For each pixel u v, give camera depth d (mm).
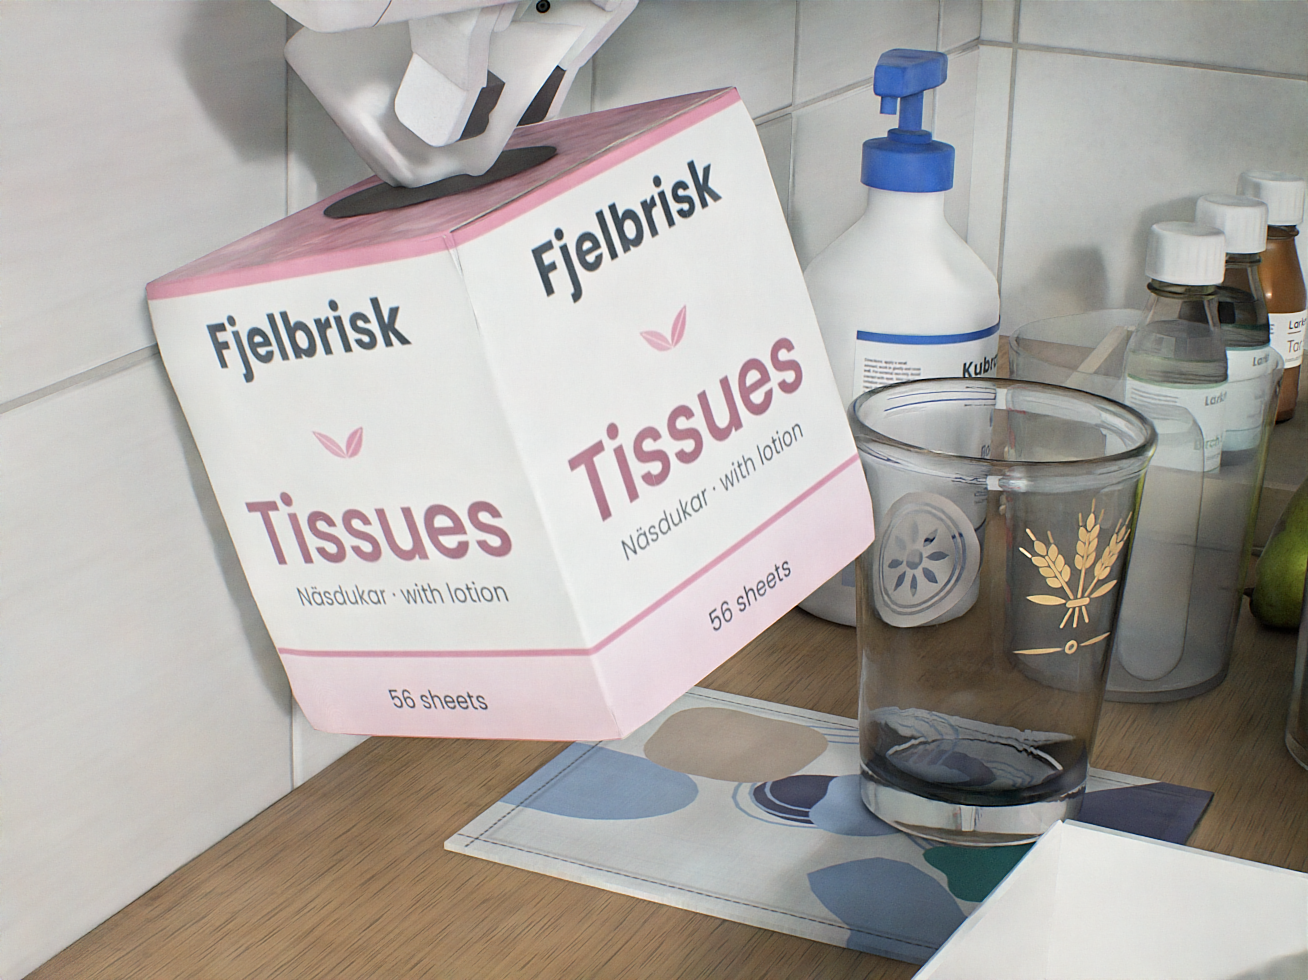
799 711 827
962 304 872
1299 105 1253
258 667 735
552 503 560
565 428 563
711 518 599
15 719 627
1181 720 835
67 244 616
